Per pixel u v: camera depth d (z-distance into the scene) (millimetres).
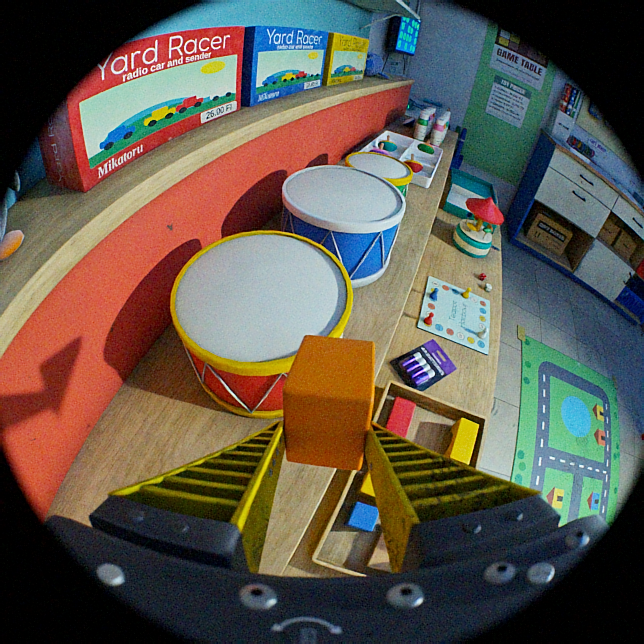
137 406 306
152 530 52
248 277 293
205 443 296
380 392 578
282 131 420
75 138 170
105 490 238
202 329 253
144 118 237
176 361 348
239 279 291
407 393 558
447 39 1360
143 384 323
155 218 277
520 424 1137
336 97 498
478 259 869
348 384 141
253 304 275
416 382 579
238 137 322
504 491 72
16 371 155
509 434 1111
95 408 276
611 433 1104
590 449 1053
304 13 525
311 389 137
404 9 601
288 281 295
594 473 969
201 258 304
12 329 139
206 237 380
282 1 427
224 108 344
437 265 820
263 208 488
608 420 1155
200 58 244
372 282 460
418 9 1191
